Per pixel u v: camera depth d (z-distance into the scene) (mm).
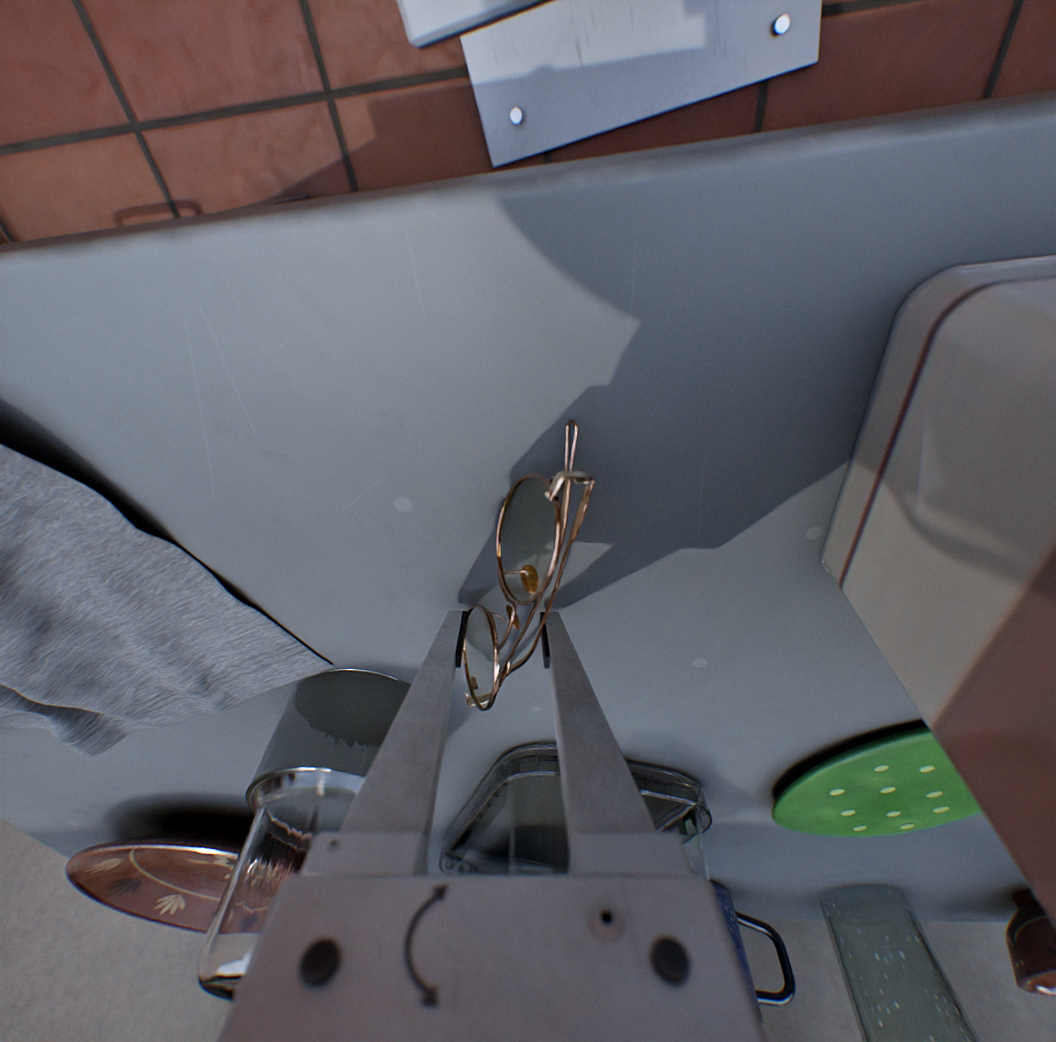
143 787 354
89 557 205
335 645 247
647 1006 78
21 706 251
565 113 705
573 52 666
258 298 148
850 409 162
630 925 89
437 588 220
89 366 163
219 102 722
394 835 114
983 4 634
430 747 142
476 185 131
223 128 740
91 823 398
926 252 134
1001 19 641
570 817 125
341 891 93
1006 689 116
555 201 130
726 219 131
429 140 740
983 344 116
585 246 136
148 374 164
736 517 190
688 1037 75
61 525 199
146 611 224
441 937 86
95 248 142
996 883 402
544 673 254
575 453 176
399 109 719
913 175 124
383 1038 74
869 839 360
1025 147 120
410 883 94
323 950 82
